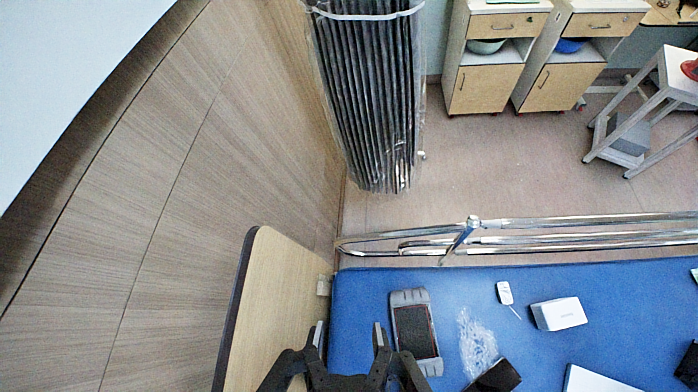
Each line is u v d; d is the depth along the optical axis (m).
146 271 0.320
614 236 0.551
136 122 0.311
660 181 1.440
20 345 0.182
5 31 0.162
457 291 0.646
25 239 0.192
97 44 0.230
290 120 0.839
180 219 0.385
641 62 1.764
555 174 1.561
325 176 1.251
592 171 1.537
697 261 0.589
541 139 1.704
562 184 1.521
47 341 0.201
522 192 1.530
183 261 0.387
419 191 1.622
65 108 0.204
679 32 1.509
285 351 0.180
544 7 1.084
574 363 0.531
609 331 0.552
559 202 1.467
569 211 1.432
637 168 1.369
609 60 1.782
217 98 0.478
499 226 0.464
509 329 0.587
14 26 0.167
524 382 0.528
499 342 0.577
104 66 0.239
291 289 0.560
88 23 0.219
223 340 0.351
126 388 0.271
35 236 0.200
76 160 0.238
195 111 0.420
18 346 0.181
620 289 0.593
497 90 1.583
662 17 1.159
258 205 0.628
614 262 0.633
